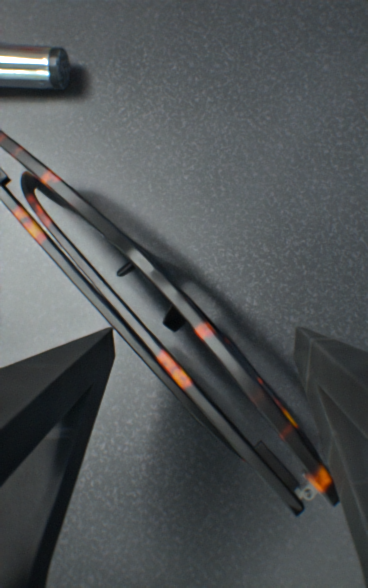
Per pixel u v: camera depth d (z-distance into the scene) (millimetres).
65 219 186
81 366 117
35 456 112
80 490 166
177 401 168
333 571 153
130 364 172
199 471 163
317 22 188
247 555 156
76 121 193
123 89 193
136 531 162
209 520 160
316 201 175
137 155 187
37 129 194
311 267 171
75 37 200
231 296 172
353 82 182
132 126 189
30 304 181
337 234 172
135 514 163
